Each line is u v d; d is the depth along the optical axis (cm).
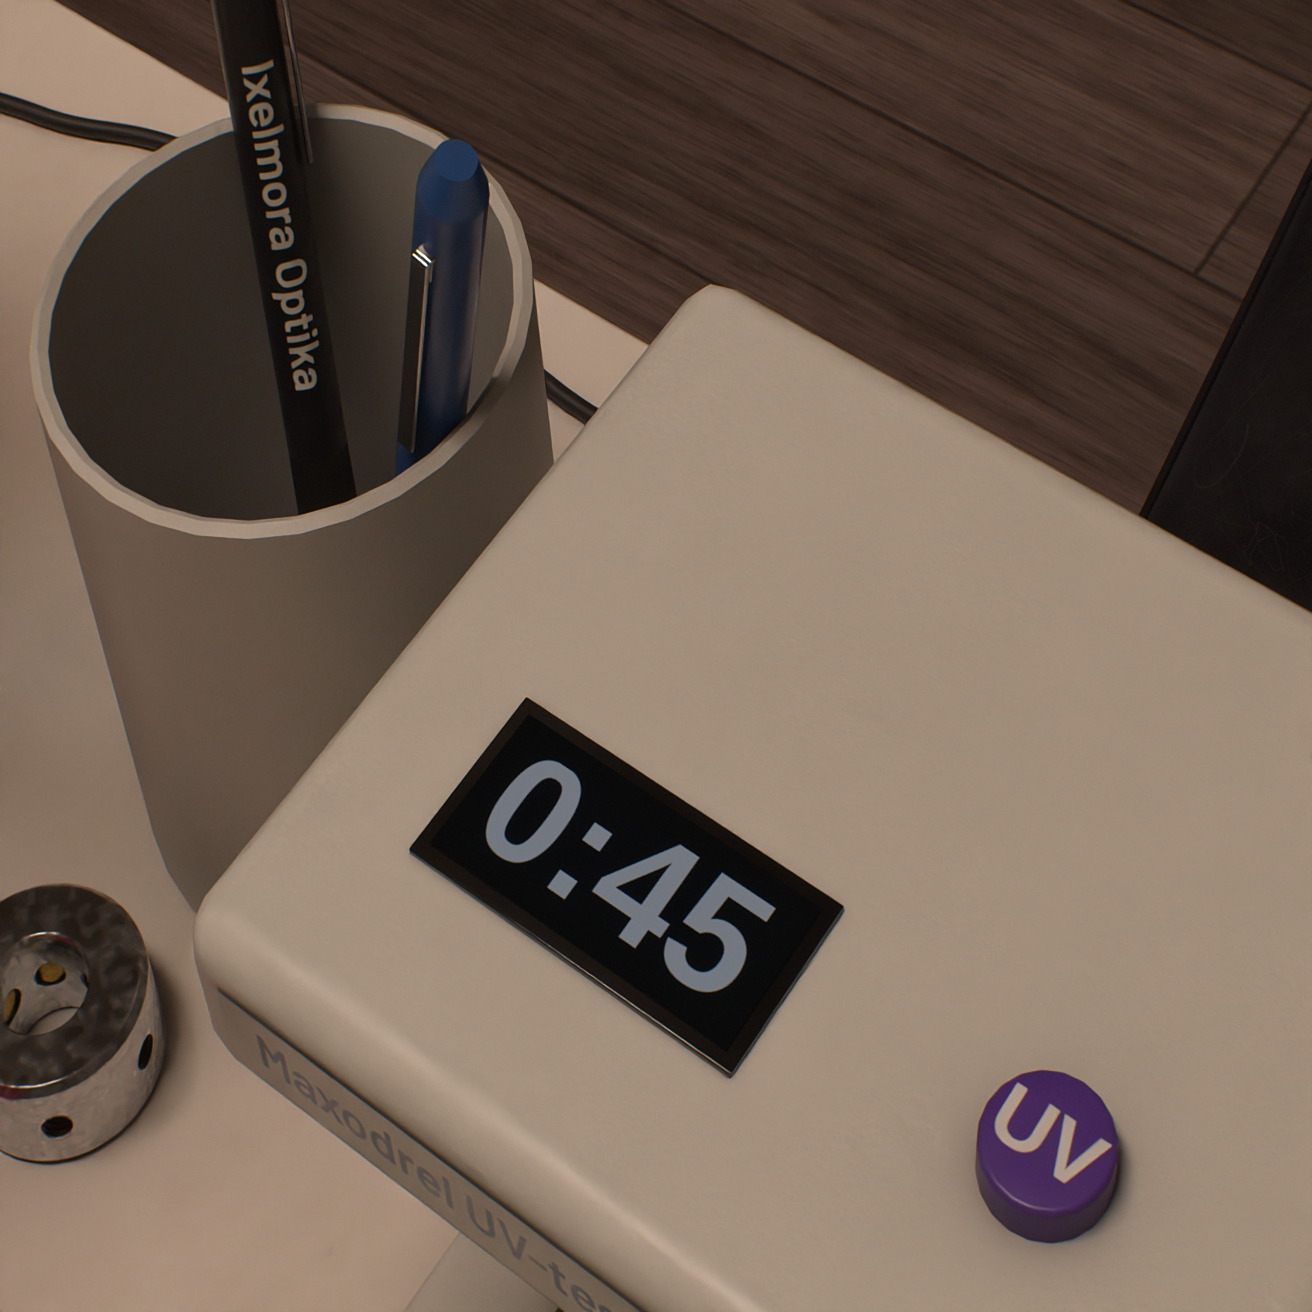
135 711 47.3
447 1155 33.7
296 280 47.6
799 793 35.5
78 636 54.3
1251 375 95.0
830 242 167.0
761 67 175.6
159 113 62.2
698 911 34.5
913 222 167.4
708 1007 33.7
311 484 49.6
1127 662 36.2
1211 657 36.2
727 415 39.0
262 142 46.4
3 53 63.6
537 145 173.1
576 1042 33.7
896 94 173.4
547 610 37.3
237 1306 46.4
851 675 36.4
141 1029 47.7
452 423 43.3
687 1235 32.3
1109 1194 31.9
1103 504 37.7
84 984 49.1
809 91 174.1
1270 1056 33.0
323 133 47.6
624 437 38.9
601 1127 33.1
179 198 47.6
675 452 38.7
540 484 38.8
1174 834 34.8
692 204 169.5
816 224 167.9
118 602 45.0
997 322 162.6
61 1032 47.3
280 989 34.6
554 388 56.6
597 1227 32.6
